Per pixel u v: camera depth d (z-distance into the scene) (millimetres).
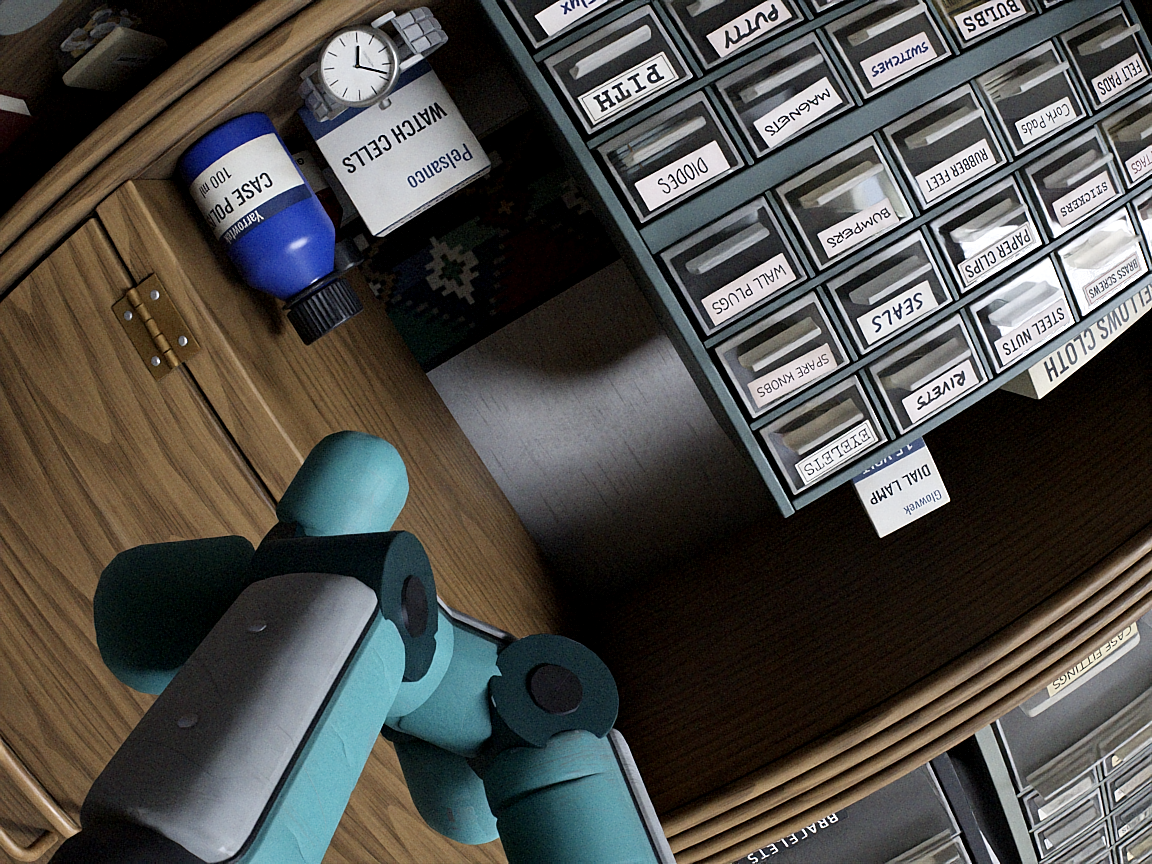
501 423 647
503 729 105
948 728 381
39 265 317
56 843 397
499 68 584
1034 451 496
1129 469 415
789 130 337
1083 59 388
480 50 493
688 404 647
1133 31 328
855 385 386
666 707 484
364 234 611
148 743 63
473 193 606
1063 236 351
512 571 536
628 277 623
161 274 321
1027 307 408
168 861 50
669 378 642
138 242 318
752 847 395
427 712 107
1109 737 459
